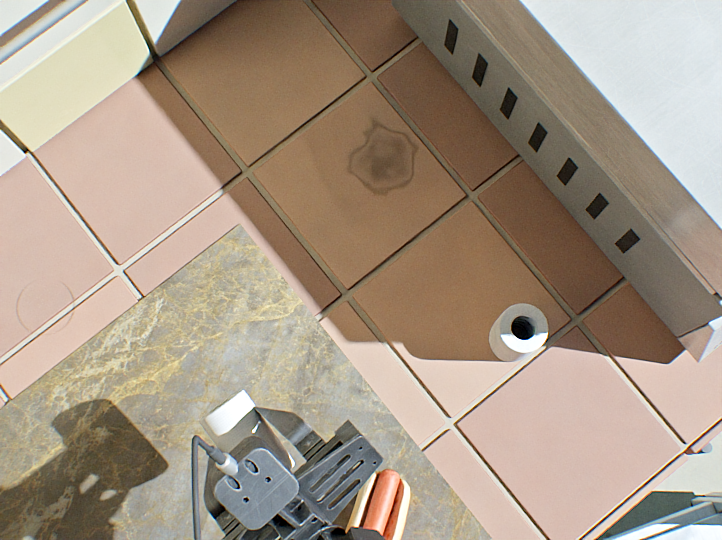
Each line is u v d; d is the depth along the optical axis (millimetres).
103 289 1100
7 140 1063
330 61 1143
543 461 1071
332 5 1155
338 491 868
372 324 1098
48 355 1088
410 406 1080
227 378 1083
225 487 767
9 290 1100
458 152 1126
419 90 1138
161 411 1077
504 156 1125
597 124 888
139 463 1068
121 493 1063
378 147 1127
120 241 1109
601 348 1094
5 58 857
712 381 1085
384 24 1151
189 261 1106
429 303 1098
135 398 1079
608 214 1002
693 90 843
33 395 1079
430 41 1102
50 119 1088
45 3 910
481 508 1063
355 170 1122
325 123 1131
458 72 1092
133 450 1070
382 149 1126
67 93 1067
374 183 1120
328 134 1129
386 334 1092
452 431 1076
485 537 1056
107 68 1080
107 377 1083
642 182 889
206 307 1095
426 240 1109
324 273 1104
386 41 1148
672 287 989
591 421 1078
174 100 1135
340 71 1142
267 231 1111
